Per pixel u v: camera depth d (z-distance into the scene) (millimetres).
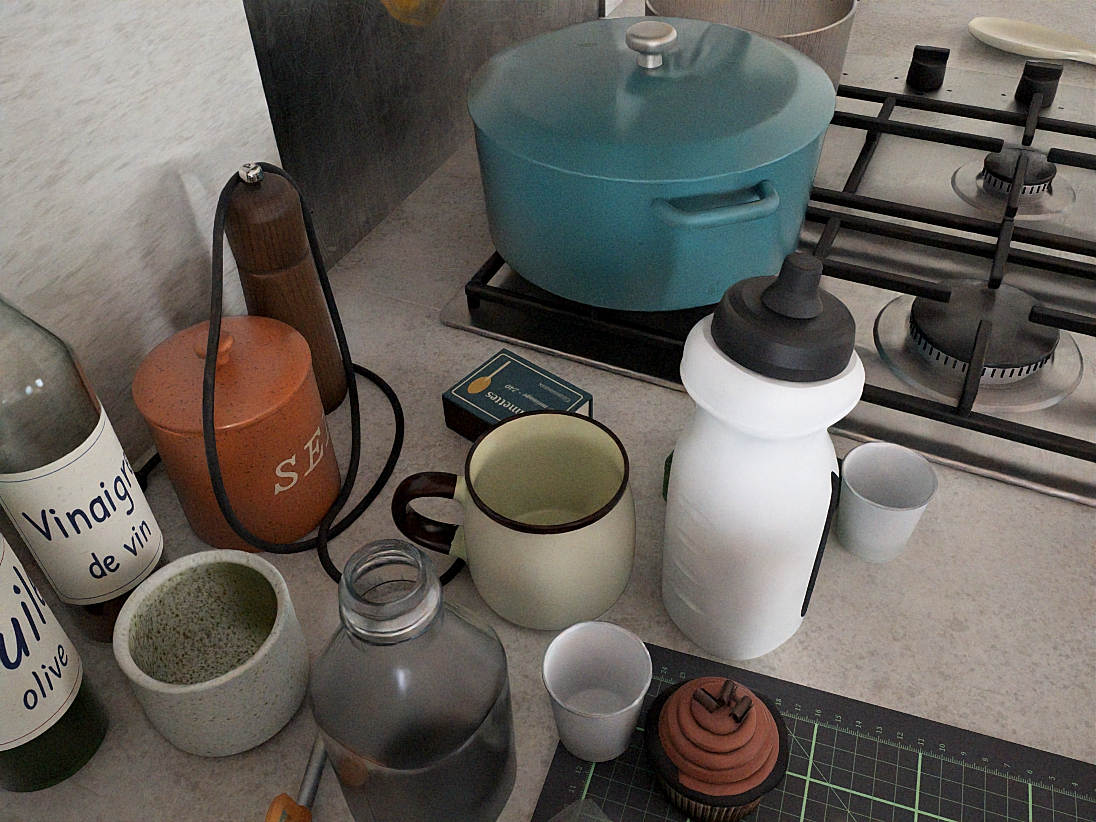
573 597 506
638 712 460
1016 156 835
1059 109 950
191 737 463
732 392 399
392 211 860
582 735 456
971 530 580
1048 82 937
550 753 484
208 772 482
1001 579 553
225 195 558
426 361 709
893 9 1159
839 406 403
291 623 475
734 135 603
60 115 517
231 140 640
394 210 862
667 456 632
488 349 717
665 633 533
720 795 426
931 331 669
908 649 522
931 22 1127
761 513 436
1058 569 557
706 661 517
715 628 499
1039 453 615
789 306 396
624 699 496
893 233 771
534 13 1006
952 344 658
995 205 821
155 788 477
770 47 695
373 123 796
